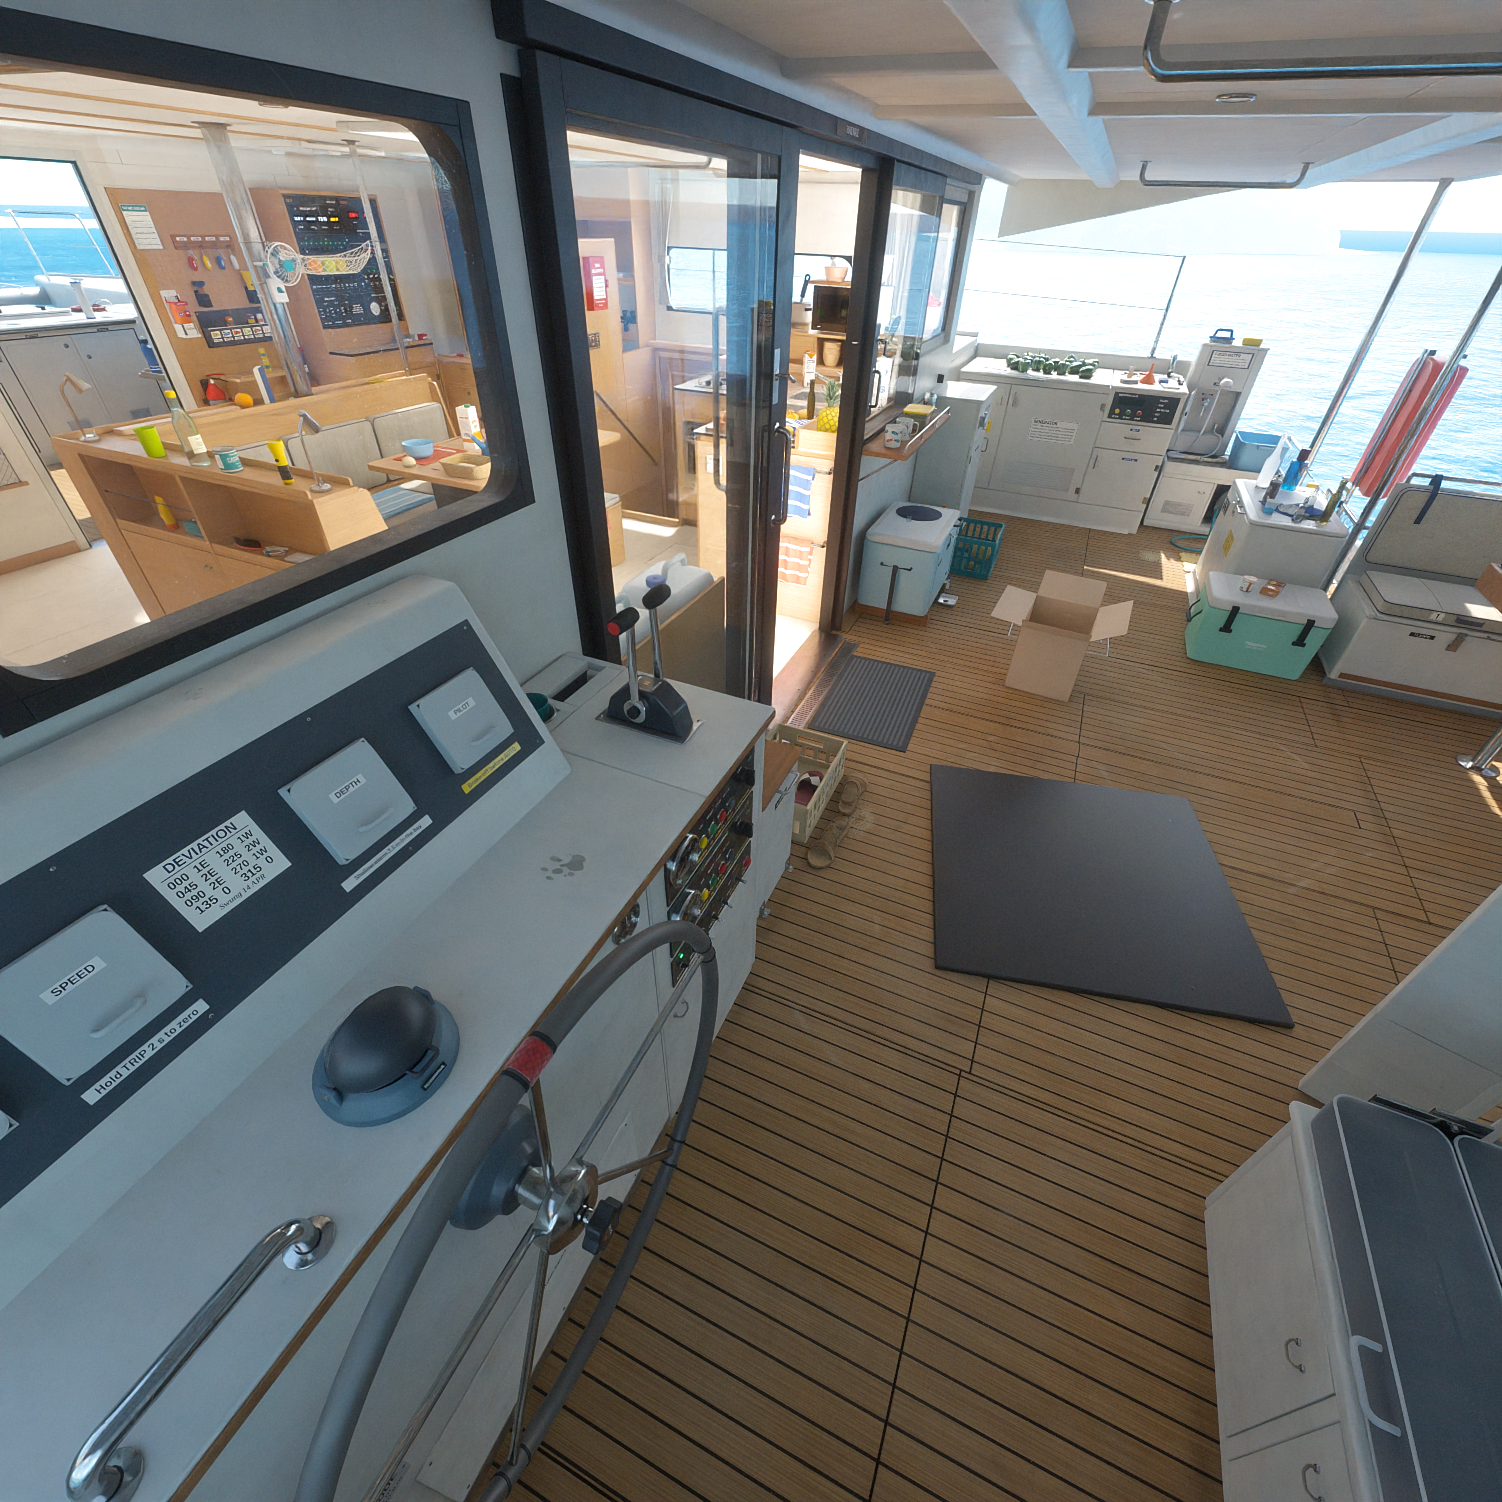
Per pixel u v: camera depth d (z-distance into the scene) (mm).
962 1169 1634
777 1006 1959
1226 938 2174
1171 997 1999
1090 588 3392
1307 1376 1054
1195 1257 1508
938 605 4072
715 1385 1318
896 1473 1233
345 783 904
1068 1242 1523
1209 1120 1743
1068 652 3138
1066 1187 1611
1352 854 2519
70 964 672
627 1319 1393
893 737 2998
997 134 2702
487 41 1014
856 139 2171
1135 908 2259
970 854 2430
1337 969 2118
